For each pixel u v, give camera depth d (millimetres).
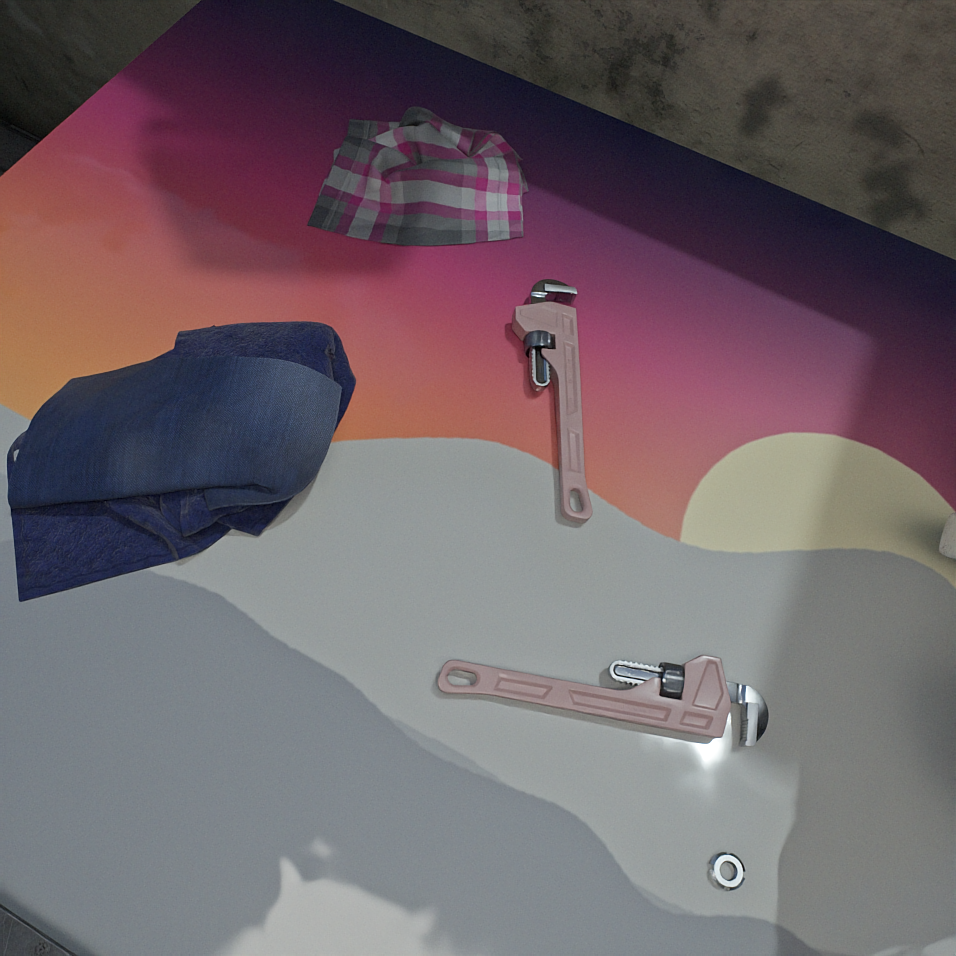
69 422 741
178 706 684
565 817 664
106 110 976
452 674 709
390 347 853
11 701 678
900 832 674
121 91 991
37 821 640
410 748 680
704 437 828
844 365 877
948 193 958
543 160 983
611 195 965
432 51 1056
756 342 884
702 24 942
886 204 1007
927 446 839
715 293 910
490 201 944
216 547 747
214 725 679
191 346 788
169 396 760
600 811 668
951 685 731
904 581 772
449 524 770
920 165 948
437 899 633
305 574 740
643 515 786
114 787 654
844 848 666
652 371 859
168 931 613
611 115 1098
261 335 790
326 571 743
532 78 1113
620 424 829
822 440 835
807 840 667
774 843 665
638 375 856
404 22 1143
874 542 788
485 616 733
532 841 655
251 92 1004
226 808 652
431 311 876
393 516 770
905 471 825
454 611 734
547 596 745
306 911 624
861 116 937
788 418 844
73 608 714
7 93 1814
